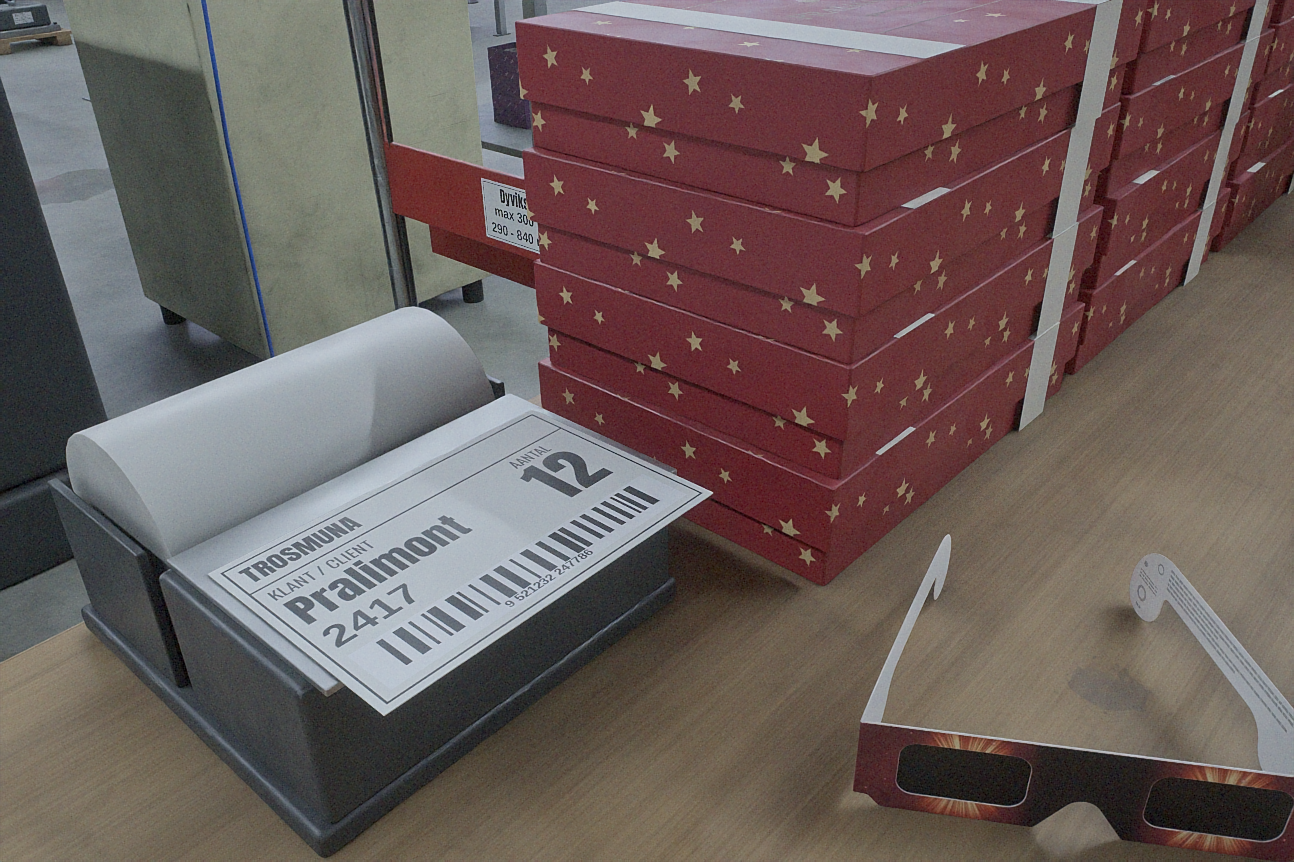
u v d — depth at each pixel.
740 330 0.444
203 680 0.380
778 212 0.405
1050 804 0.351
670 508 0.391
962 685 0.416
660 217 0.446
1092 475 0.544
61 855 0.354
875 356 0.424
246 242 1.987
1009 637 0.439
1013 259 0.508
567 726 0.401
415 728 0.362
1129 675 0.419
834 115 0.372
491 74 2.724
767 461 0.458
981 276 0.486
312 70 1.989
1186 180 0.675
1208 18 0.603
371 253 2.221
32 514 1.591
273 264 2.059
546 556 0.367
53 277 1.523
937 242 0.431
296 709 0.323
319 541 0.377
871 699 0.360
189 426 0.400
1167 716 0.400
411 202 1.138
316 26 1.967
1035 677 0.419
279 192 2.019
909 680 0.419
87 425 1.630
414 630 0.335
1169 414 0.597
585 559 0.366
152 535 0.384
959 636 0.441
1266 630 0.441
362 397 0.436
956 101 0.407
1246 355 0.659
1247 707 0.403
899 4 0.484
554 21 0.461
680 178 0.437
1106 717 0.400
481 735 0.391
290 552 0.372
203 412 0.406
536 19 0.466
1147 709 0.403
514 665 0.392
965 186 0.434
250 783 0.372
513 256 1.172
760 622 0.450
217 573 0.362
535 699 0.409
